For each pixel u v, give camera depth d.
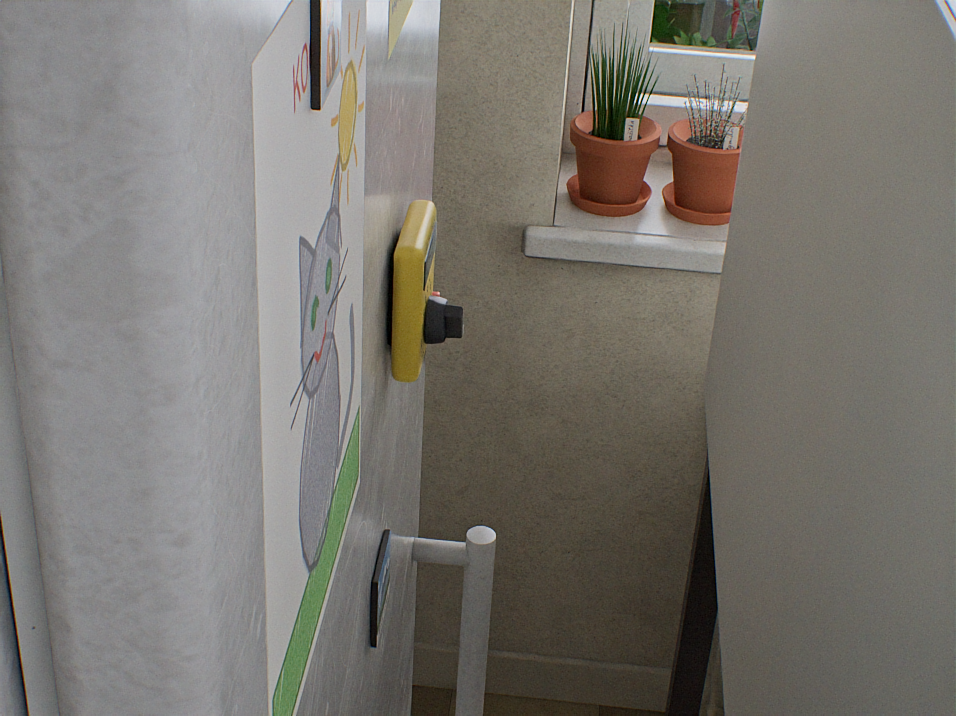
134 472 0.403
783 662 1.088
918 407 0.758
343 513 0.702
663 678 2.471
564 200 2.150
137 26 0.339
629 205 2.099
